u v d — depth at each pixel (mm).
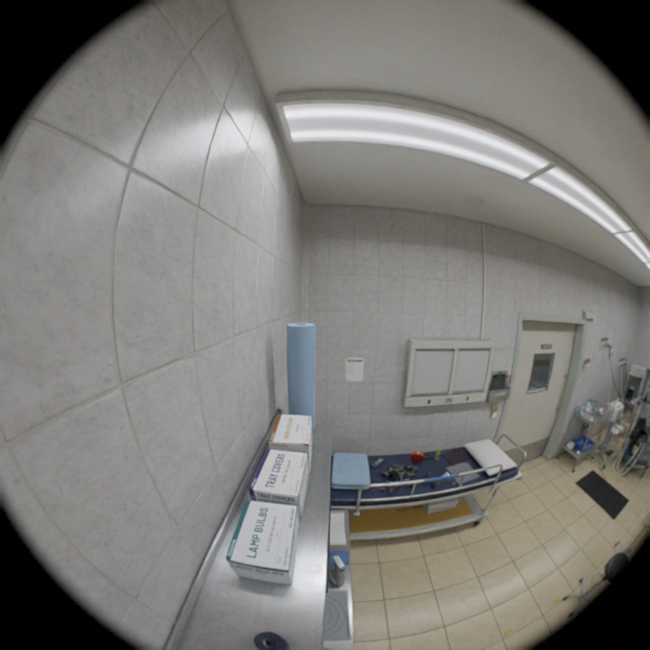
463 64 306
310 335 928
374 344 1916
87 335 165
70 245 125
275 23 212
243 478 616
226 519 430
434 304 1867
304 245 1781
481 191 1199
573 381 1970
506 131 541
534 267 1795
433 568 1131
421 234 1794
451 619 519
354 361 1934
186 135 274
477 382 1875
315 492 614
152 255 279
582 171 516
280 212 1045
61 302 124
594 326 1850
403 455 1907
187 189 333
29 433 57
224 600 198
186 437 364
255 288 789
